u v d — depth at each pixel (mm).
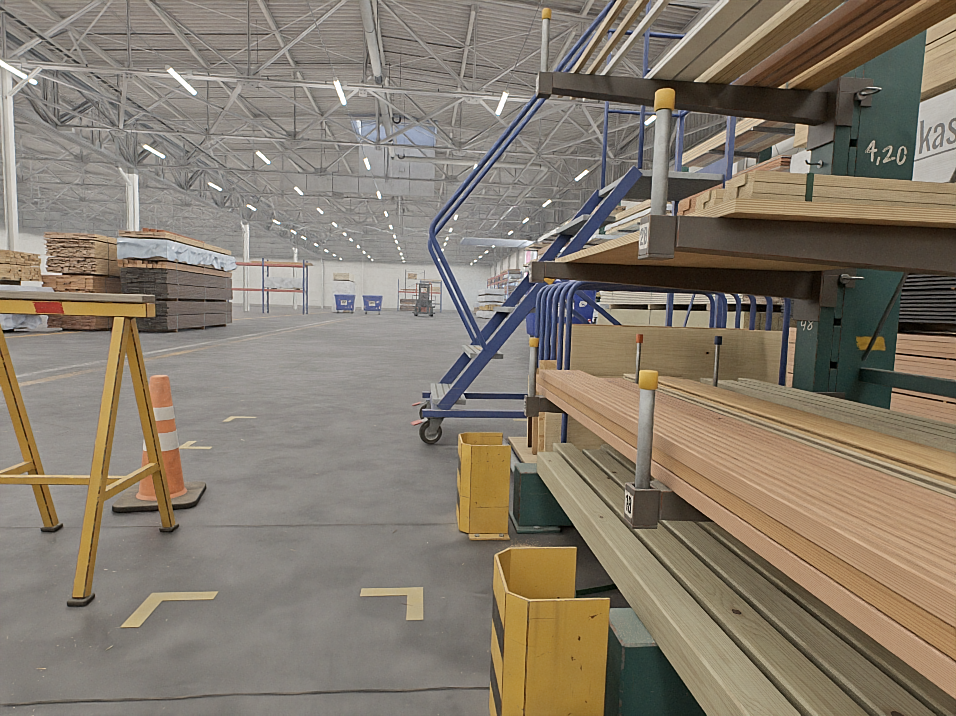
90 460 2641
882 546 554
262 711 1063
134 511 2023
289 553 1732
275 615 1388
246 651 1243
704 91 1920
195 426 3407
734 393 1795
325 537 1858
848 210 905
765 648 837
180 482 2158
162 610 1395
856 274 2004
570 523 1984
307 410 4016
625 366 2502
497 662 989
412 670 1196
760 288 2005
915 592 494
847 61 1730
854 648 864
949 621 462
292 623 1356
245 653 1236
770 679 790
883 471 995
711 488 849
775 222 947
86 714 1042
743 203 887
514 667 915
